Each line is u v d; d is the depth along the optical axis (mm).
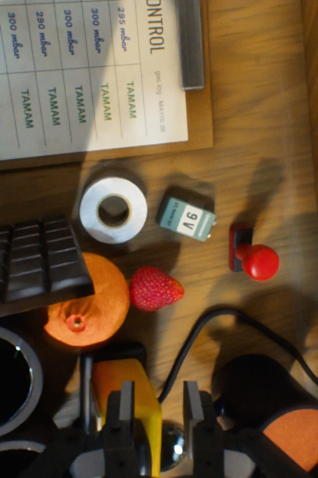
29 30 374
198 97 416
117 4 383
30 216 413
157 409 368
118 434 224
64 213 415
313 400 405
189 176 435
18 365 396
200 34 397
